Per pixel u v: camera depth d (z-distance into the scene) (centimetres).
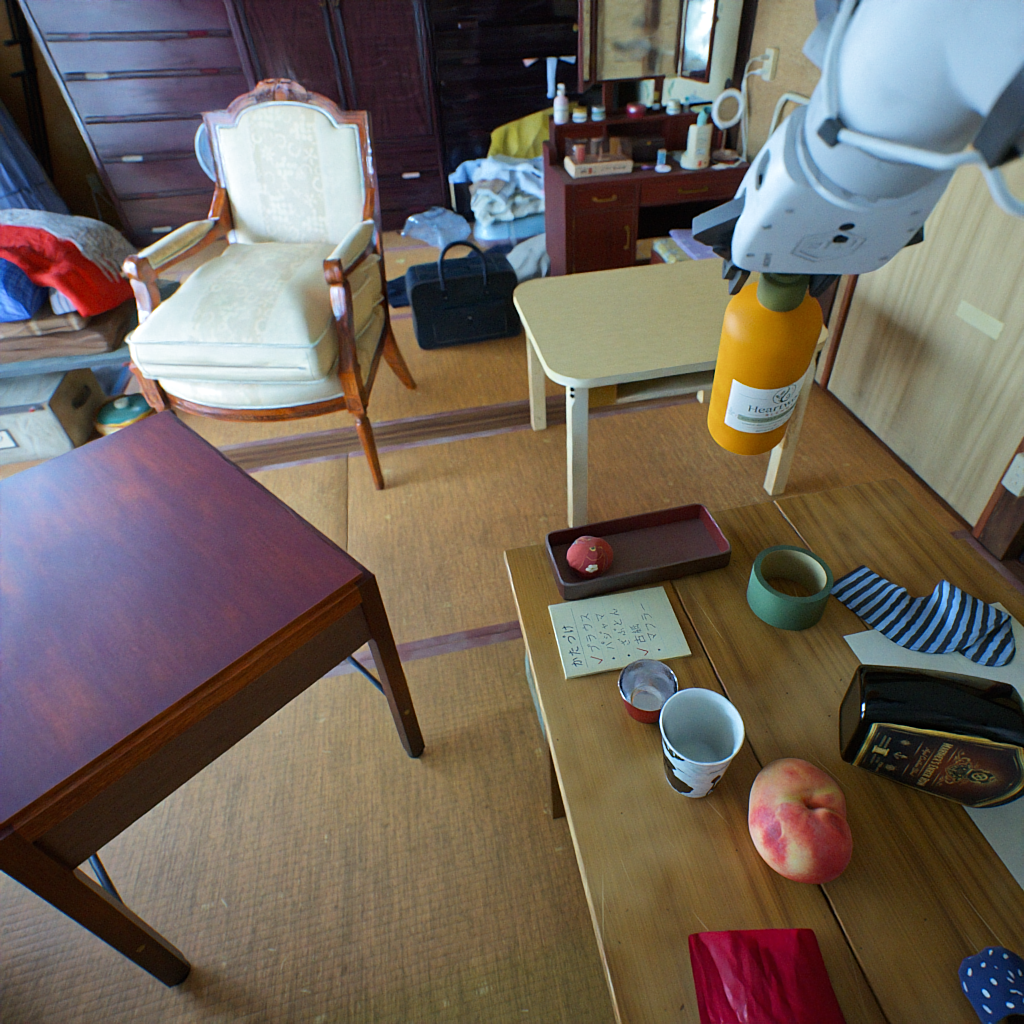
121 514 118.1
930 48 24.2
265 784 138.1
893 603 79.4
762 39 248.6
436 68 345.8
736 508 94.5
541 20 342.2
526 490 207.5
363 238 190.1
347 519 200.4
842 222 36.7
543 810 132.3
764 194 36.5
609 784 64.8
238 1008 110.1
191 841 130.0
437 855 126.5
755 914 56.0
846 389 234.3
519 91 360.4
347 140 200.6
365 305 197.9
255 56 325.3
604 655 75.7
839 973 52.9
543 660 75.9
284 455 225.7
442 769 139.4
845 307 225.0
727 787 64.2
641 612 80.3
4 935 119.8
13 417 216.4
